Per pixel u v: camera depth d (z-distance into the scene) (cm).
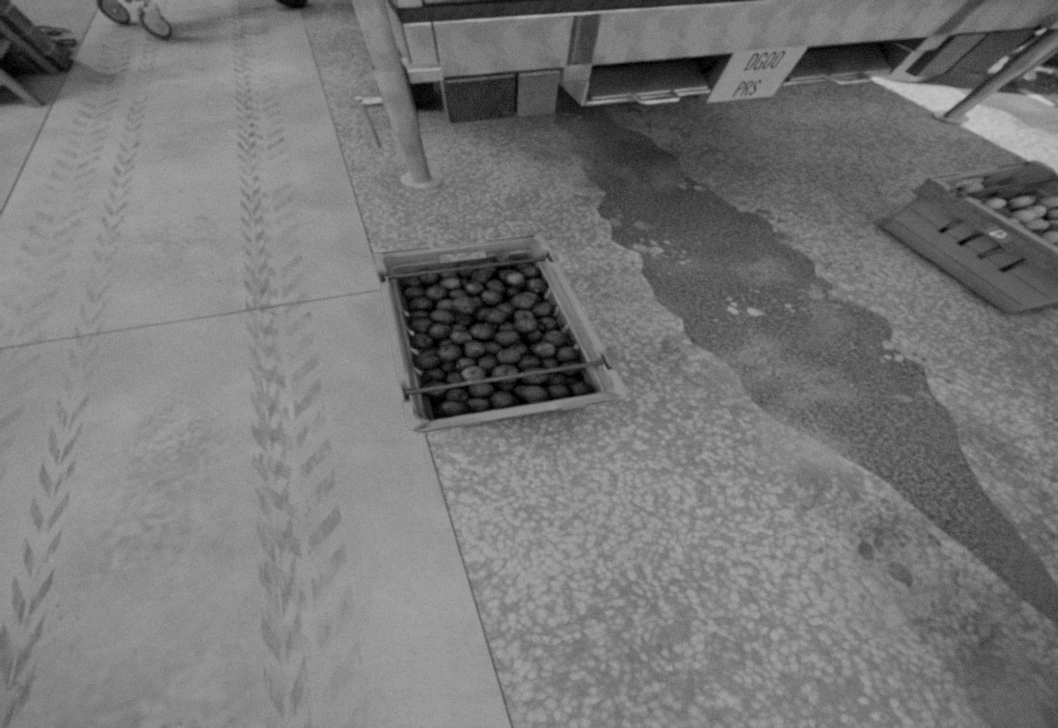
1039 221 93.9
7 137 135.4
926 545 69.0
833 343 92.7
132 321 93.1
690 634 61.7
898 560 67.7
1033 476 76.0
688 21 65.2
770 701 57.4
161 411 80.7
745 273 104.8
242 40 183.0
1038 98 162.0
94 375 85.0
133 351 88.5
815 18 69.6
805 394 85.1
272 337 91.2
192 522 69.2
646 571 66.4
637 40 66.5
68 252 105.4
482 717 55.8
